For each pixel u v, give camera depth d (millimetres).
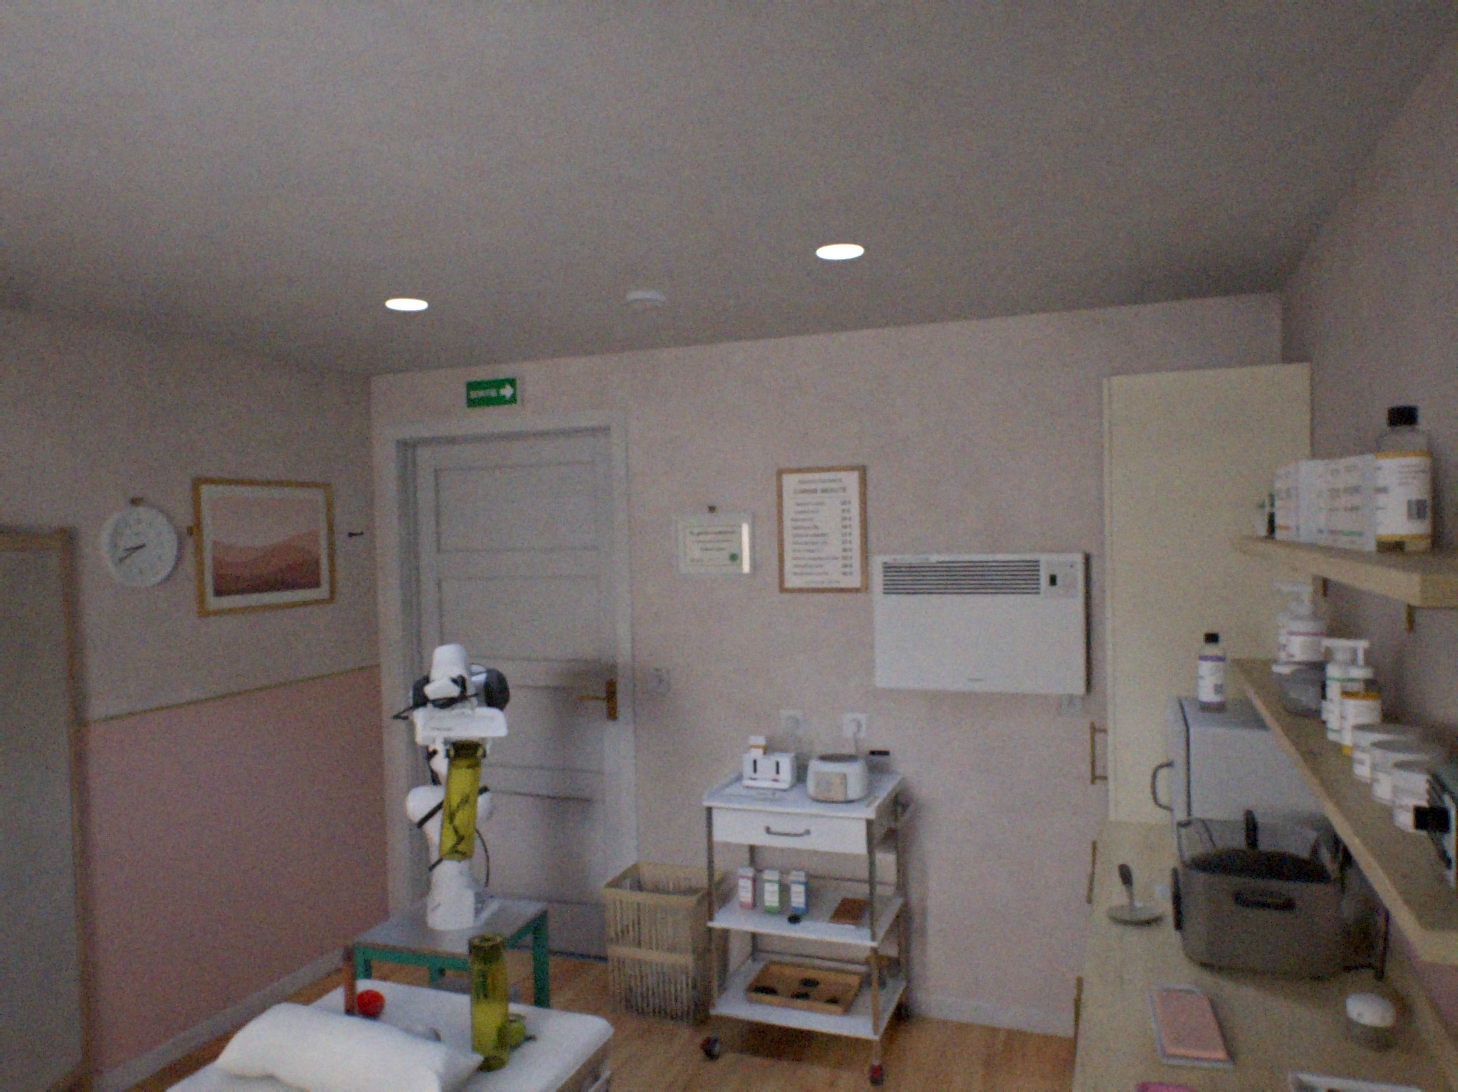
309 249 2341
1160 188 2057
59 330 2994
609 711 3963
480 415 4037
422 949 2788
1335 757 1502
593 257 2471
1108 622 2734
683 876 3796
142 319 3035
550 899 4109
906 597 3380
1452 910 919
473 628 4193
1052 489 3287
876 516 3492
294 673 3817
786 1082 3097
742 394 3647
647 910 3482
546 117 1628
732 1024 3467
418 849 4260
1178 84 1563
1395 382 1744
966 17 1339
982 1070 3137
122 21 1295
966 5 1307
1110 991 1747
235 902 3552
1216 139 1796
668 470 3759
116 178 1853
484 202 2039
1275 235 2427
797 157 1833
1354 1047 1544
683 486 3741
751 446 3642
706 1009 3571
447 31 1341
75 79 1453
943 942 3463
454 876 2923
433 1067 1843
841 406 3522
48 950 2844
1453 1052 1418
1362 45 1448
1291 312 2841
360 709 4139
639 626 3824
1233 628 2626
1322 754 1523
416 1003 2300
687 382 3720
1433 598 868
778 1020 3193
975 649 3307
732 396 3661
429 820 2924
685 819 3785
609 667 3962
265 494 3687
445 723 2324
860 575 3506
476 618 4186
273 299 2822
